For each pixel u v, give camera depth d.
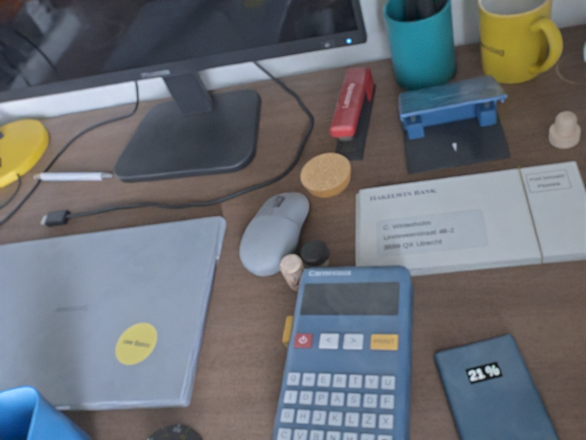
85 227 0.701
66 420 0.460
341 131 0.613
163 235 0.621
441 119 0.619
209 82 0.828
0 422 0.457
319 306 0.476
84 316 0.576
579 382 0.416
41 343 0.569
